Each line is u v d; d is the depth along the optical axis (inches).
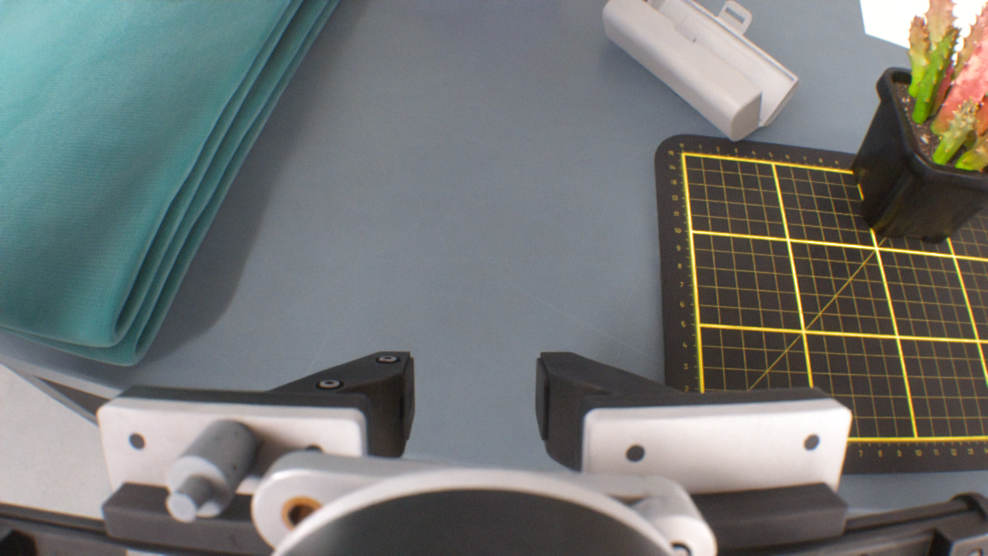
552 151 12.67
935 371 9.94
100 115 11.41
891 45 15.08
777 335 10.37
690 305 10.68
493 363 10.23
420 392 9.96
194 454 2.86
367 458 2.85
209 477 2.86
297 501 2.68
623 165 12.49
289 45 13.32
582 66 14.09
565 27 14.87
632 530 2.35
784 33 15.04
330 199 12.01
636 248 11.44
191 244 11.14
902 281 10.94
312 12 14.01
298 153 12.65
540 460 9.39
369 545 2.02
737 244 11.36
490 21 14.98
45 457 39.05
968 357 10.07
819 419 3.51
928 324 10.45
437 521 2.10
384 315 10.68
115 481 3.37
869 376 9.93
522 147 12.72
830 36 15.10
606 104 13.42
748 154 12.56
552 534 2.07
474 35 14.67
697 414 3.49
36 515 3.16
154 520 3.09
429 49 14.39
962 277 11.00
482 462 9.37
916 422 9.45
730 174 12.26
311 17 13.91
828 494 3.44
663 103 13.47
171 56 12.34
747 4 15.67
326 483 2.67
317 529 2.31
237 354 10.25
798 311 10.61
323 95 13.58
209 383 9.96
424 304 10.80
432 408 9.82
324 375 5.36
